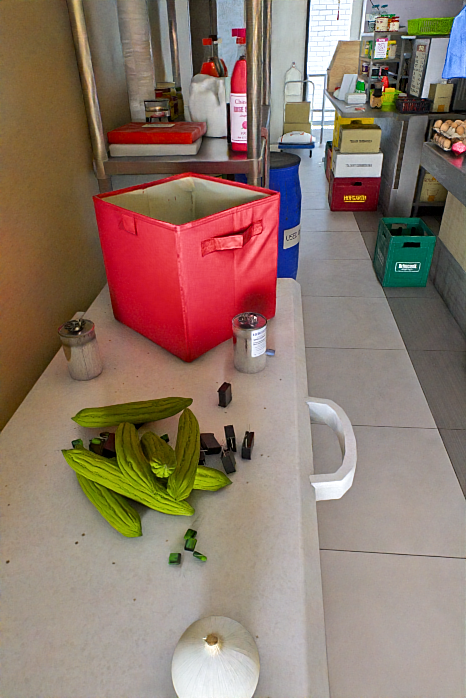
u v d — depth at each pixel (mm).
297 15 6332
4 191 919
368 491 1731
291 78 6698
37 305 1059
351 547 1545
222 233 870
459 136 2468
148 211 1058
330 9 8129
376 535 1579
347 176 4268
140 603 551
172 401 770
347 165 4217
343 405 2134
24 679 488
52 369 948
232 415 819
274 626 525
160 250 848
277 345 1000
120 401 859
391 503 1685
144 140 1320
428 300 2941
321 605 561
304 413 836
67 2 1105
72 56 1202
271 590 559
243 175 2625
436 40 3640
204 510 656
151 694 474
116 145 1324
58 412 838
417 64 3956
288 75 6680
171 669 492
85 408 773
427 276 3032
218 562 591
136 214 854
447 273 2872
